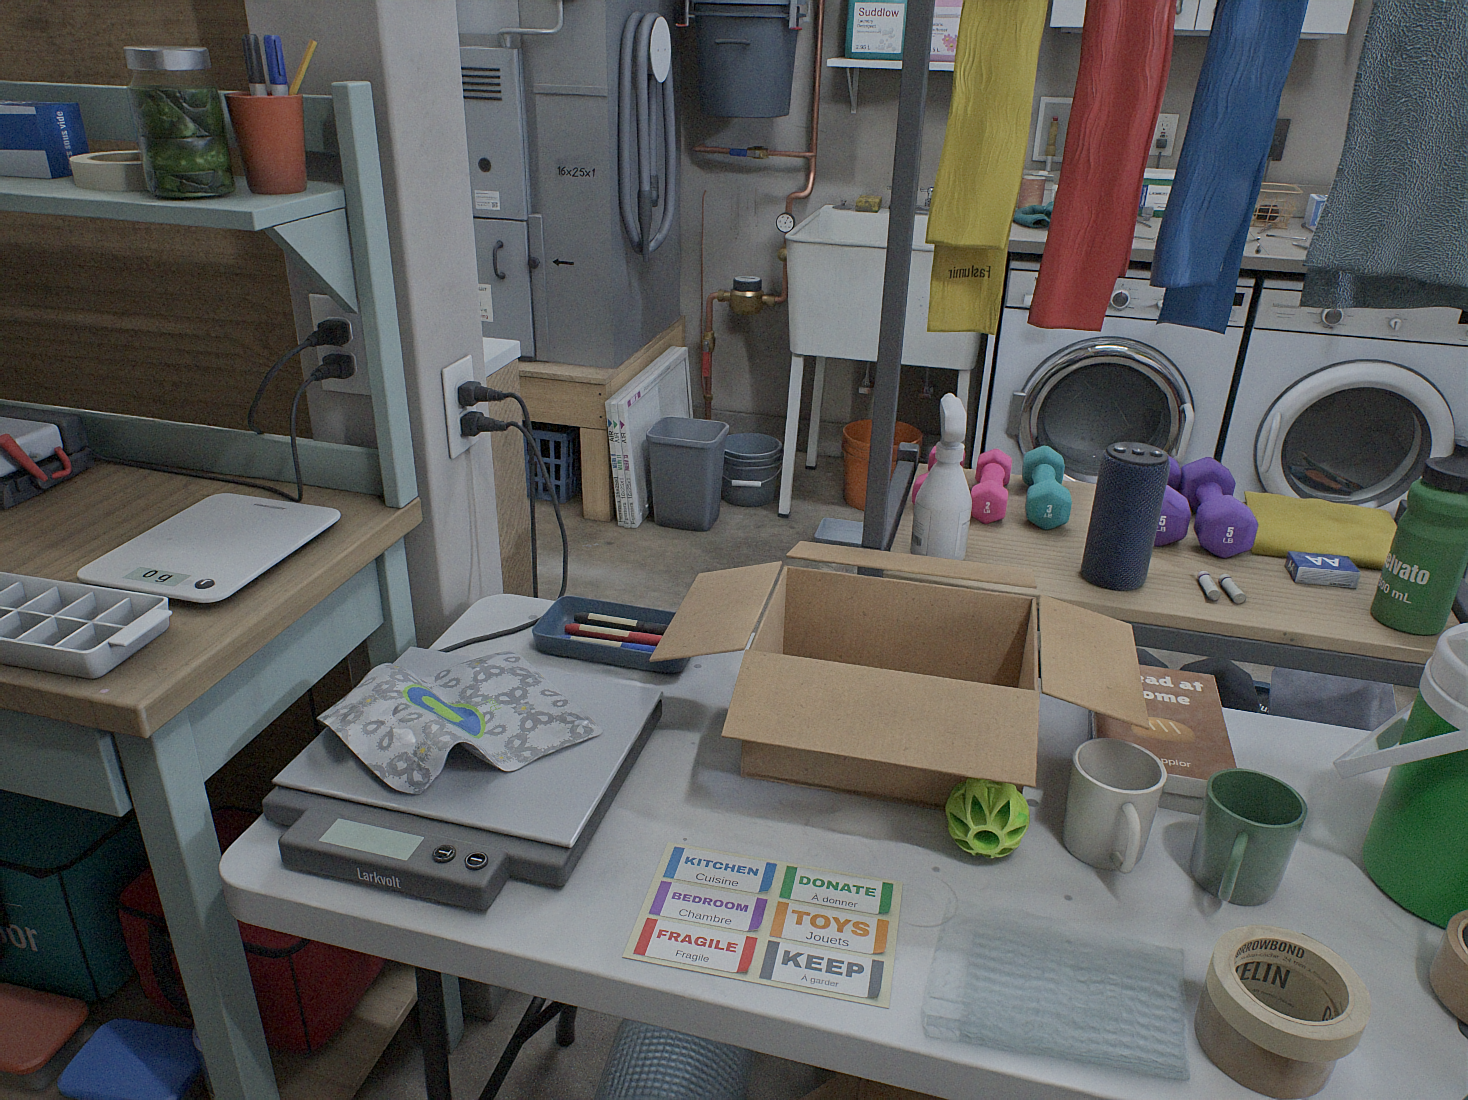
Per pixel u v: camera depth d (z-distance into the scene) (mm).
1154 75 1073
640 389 3296
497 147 3026
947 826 1033
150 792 985
